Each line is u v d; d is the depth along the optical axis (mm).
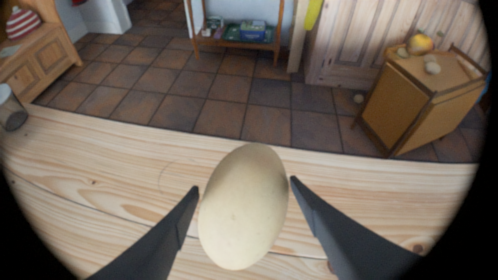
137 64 1949
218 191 138
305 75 1756
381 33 1350
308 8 1396
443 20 1201
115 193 347
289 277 261
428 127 966
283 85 1714
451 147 1231
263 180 139
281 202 138
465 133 1303
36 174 362
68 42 1780
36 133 436
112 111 1512
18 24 1424
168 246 88
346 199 339
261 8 1967
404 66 1030
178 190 355
